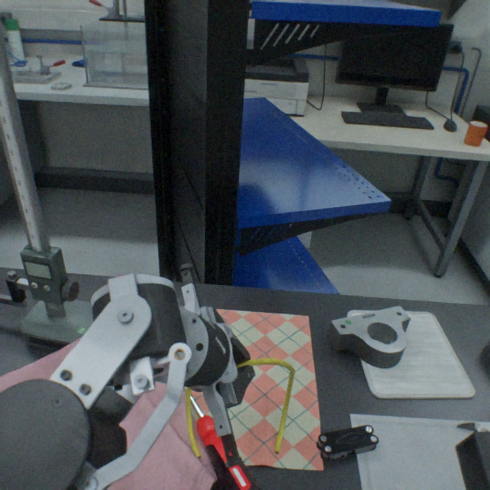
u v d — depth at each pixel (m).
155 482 0.474
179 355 0.256
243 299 0.753
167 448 0.503
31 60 2.351
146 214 2.676
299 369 0.630
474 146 1.897
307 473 0.500
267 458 0.509
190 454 0.494
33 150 2.565
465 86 2.345
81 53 2.407
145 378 0.236
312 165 1.198
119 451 0.272
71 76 2.078
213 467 0.494
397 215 2.842
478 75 2.344
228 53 0.725
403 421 0.564
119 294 0.255
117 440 0.270
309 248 2.460
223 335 0.345
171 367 0.242
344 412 0.573
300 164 1.199
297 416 0.564
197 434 0.526
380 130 2.002
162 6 1.451
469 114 2.469
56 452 0.208
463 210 2.052
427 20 0.811
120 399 0.284
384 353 0.616
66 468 0.204
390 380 0.616
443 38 2.060
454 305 0.768
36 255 0.566
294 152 1.271
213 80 0.741
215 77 0.739
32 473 0.203
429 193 2.769
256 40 0.740
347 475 0.500
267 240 0.998
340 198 1.041
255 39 0.738
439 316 0.742
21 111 2.389
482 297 2.170
